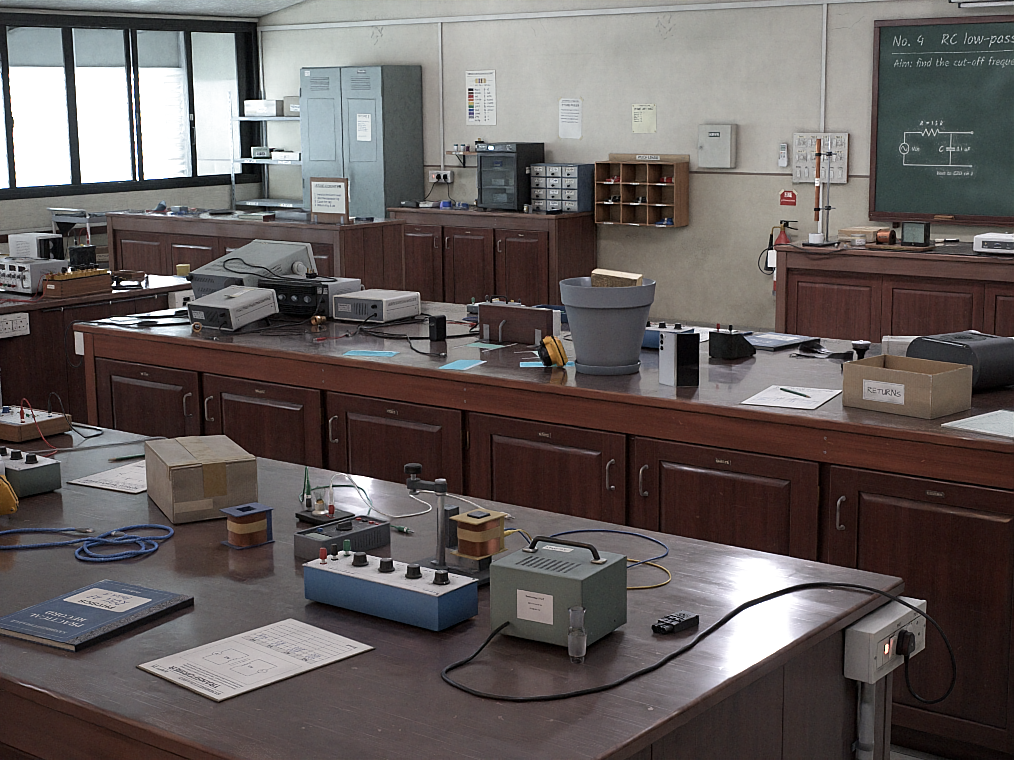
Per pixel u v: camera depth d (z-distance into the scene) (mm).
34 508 3359
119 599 2701
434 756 2076
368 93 12408
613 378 4805
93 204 12573
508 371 4948
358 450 5265
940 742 4184
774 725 2486
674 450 4488
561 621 2451
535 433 4790
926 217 10207
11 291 7163
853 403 4322
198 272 6486
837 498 4191
